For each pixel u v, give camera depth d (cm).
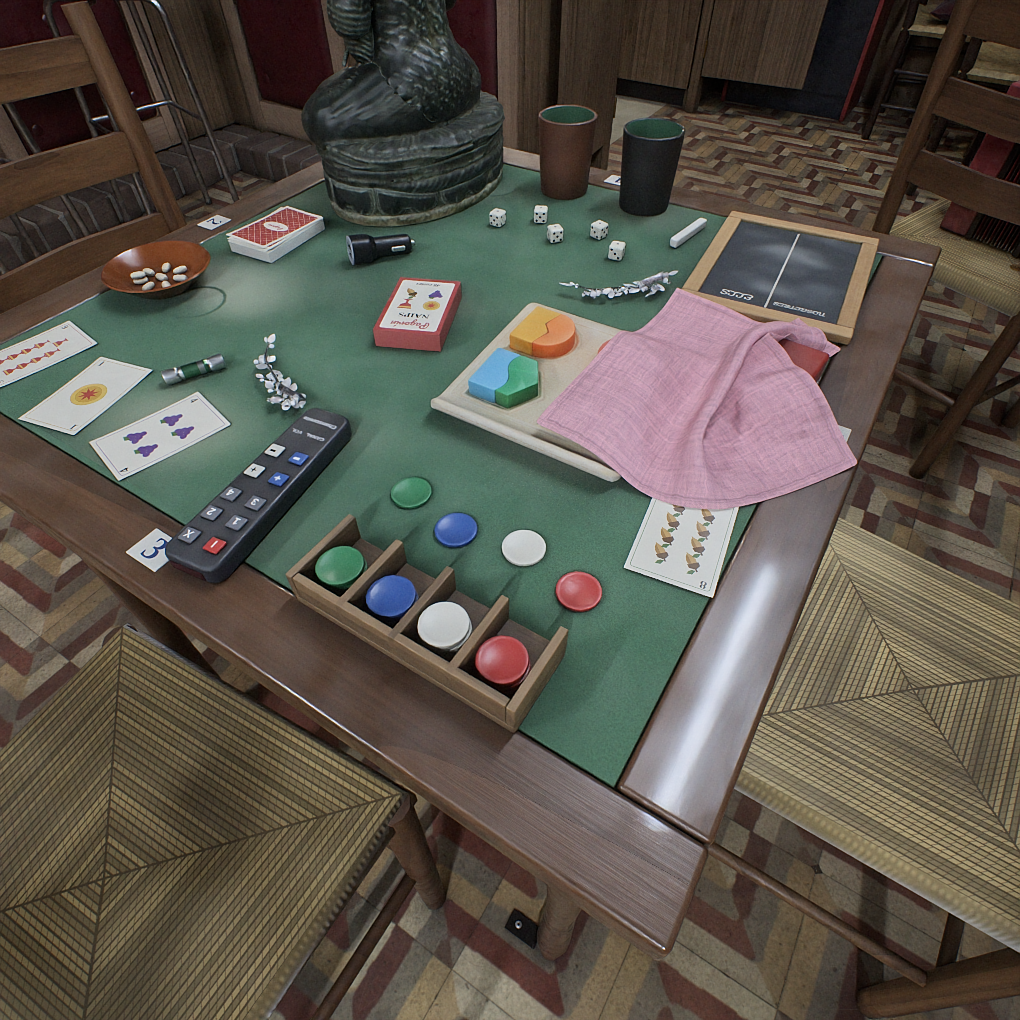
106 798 61.5
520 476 49.4
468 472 49.8
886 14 293.0
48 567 136.1
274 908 55.1
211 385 57.3
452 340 61.7
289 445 49.2
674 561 43.8
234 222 78.6
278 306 66.0
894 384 174.9
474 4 195.6
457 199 78.6
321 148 73.7
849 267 68.7
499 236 75.8
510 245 74.3
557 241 74.3
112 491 48.6
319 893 55.7
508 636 37.3
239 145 267.1
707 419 48.5
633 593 42.2
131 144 98.9
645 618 40.9
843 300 64.3
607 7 211.0
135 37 237.9
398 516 46.8
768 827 101.1
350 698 37.4
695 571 43.2
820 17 272.5
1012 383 141.6
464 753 35.2
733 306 63.3
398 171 72.9
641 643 39.7
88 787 62.1
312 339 62.0
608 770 34.6
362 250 69.8
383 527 46.2
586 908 31.7
